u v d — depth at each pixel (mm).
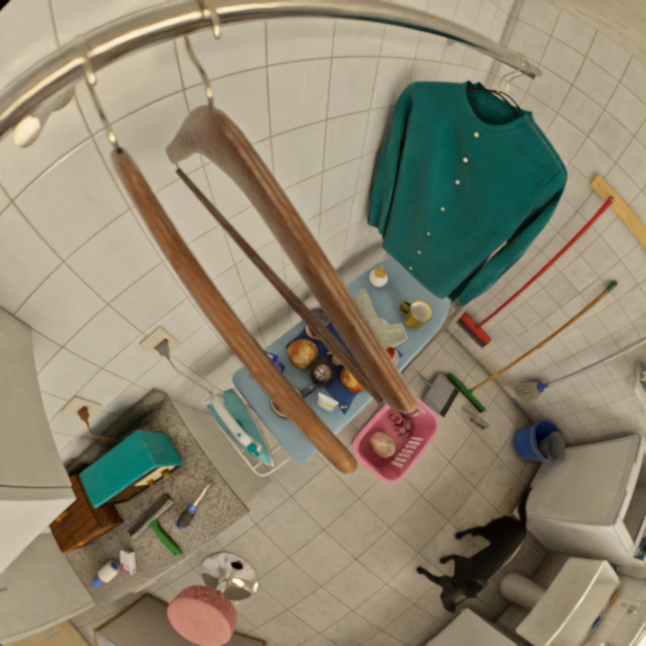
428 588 1189
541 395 1518
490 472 1558
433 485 1517
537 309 1235
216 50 231
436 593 1167
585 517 793
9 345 208
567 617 418
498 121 392
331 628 1036
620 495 667
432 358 1895
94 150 223
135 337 551
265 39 257
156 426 757
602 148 509
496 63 600
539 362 1406
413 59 454
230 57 254
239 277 714
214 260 594
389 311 1011
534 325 1307
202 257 557
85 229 294
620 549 521
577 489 1015
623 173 490
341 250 1047
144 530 595
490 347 1720
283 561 1250
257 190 138
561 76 443
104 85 163
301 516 1391
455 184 579
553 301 1119
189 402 1019
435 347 1934
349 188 762
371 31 332
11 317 233
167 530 613
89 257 331
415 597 1159
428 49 440
